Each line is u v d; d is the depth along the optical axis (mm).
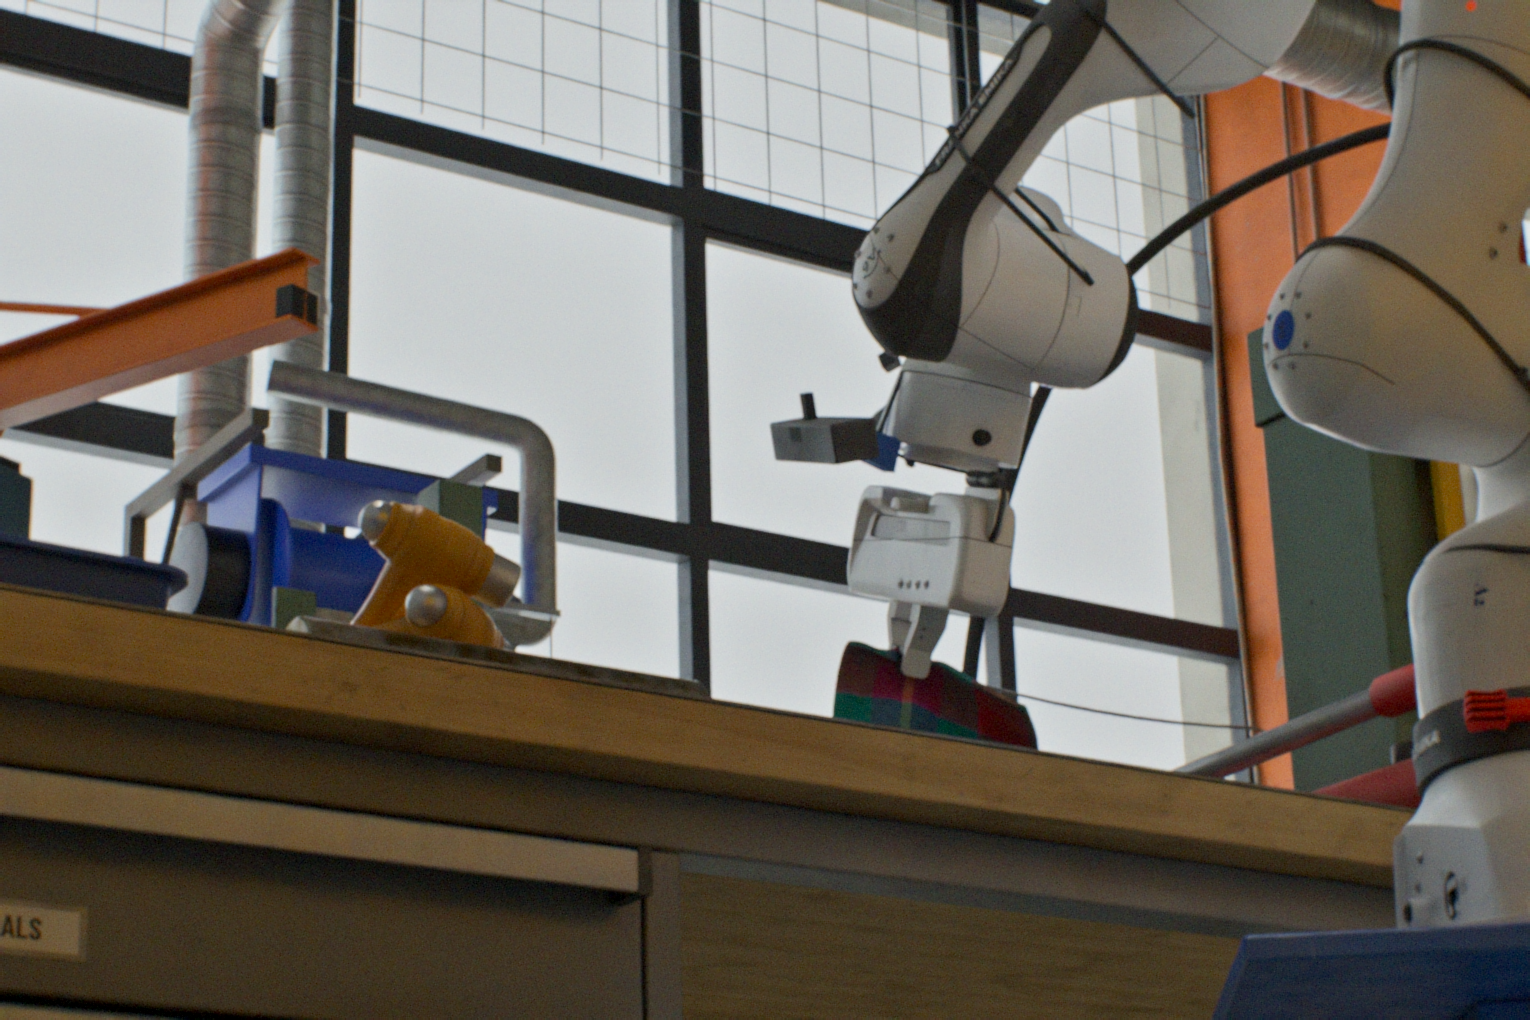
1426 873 1500
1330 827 1860
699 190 9861
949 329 1883
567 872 1560
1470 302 1545
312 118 8860
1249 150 11036
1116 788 1774
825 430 1949
